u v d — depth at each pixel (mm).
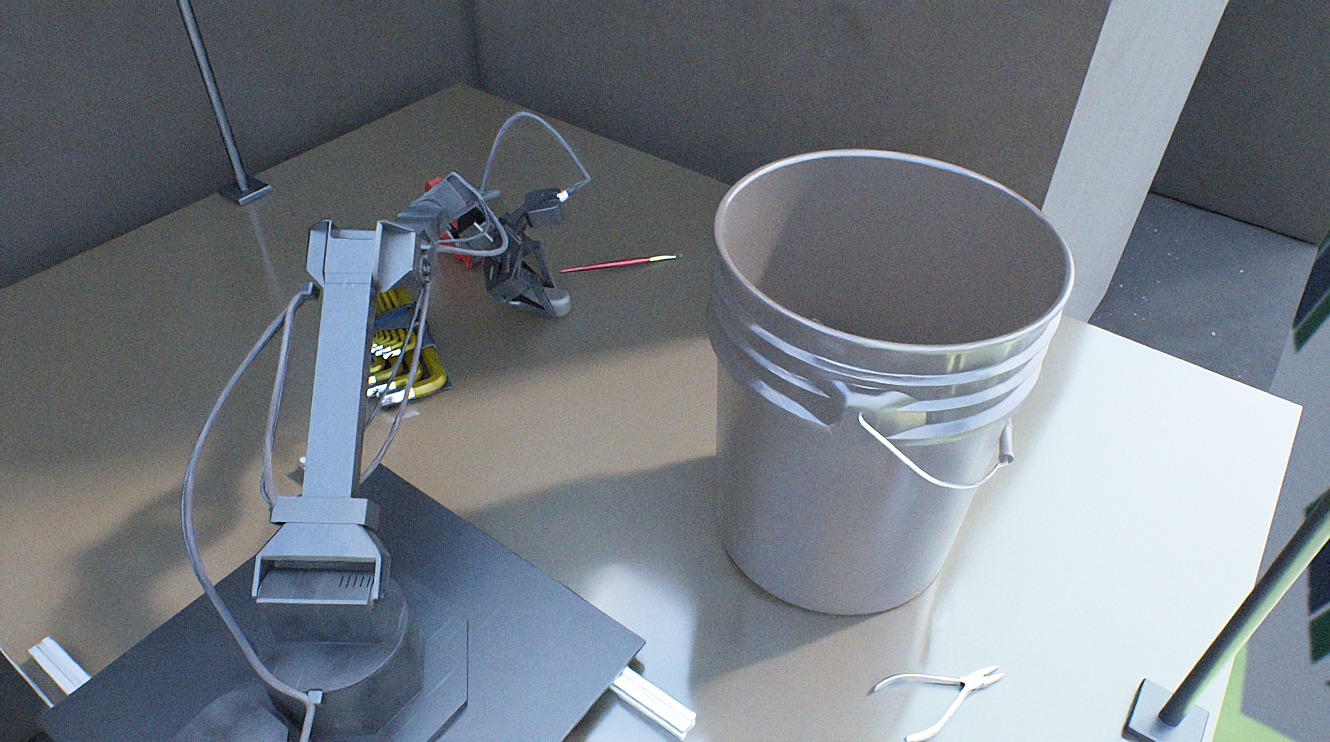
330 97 1646
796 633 897
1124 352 1244
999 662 880
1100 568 969
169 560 935
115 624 877
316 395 757
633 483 1036
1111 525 1014
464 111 1719
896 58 1341
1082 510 1029
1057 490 1050
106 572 921
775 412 759
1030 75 1237
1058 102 1234
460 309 1264
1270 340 2743
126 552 940
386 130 1652
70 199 1351
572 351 1205
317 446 747
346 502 734
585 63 1719
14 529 957
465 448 1068
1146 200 3348
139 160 1411
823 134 1487
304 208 1446
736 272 715
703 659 872
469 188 1067
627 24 1609
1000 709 843
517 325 1242
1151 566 973
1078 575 961
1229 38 2972
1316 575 11969
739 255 864
